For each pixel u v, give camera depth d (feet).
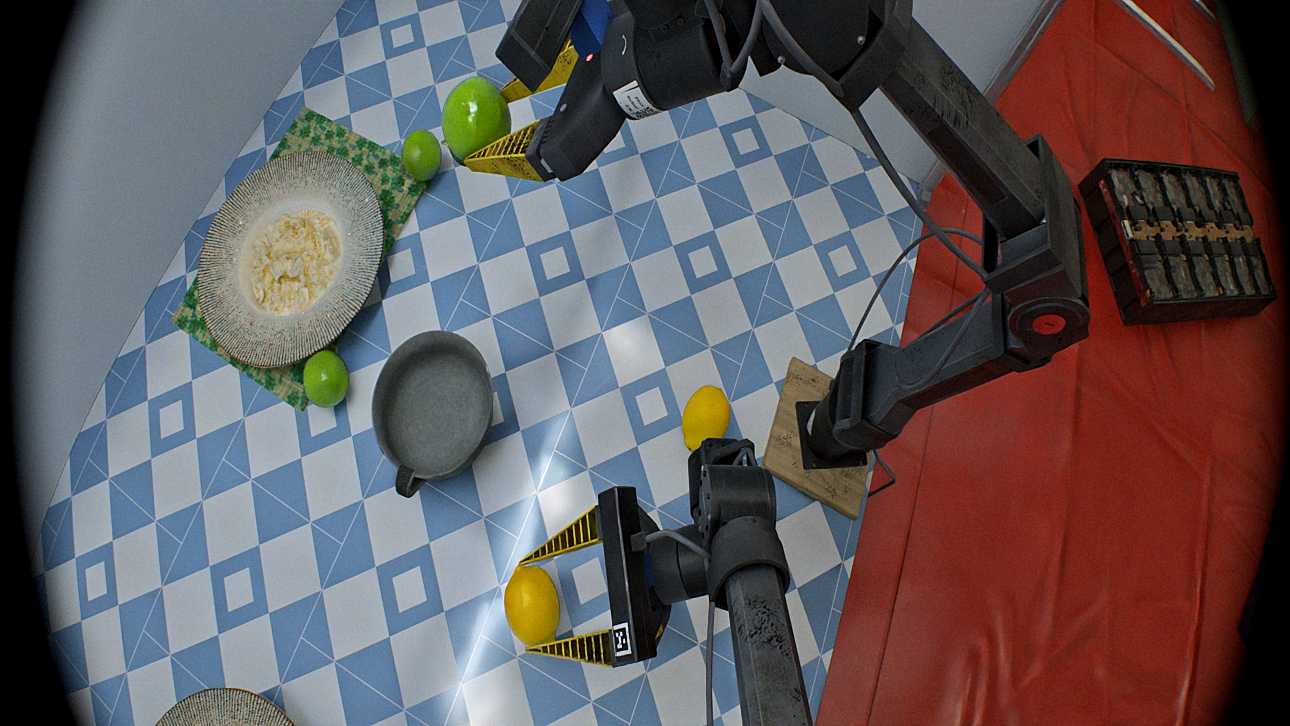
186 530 2.257
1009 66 2.362
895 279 2.953
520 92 1.633
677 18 1.041
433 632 2.253
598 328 2.716
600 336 2.704
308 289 2.529
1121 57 8.106
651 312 2.766
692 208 2.966
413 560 2.328
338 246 2.620
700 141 3.100
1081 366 6.287
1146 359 6.422
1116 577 5.558
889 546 5.461
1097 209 6.809
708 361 2.717
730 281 2.858
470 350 2.317
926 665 5.150
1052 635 5.323
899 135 2.987
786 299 2.857
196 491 2.310
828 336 2.816
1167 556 5.678
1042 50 7.869
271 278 2.535
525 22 1.048
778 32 0.883
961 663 5.178
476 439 2.390
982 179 1.130
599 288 2.779
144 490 2.281
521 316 2.698
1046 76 7.703
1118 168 6.715
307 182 2.634
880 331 2.852
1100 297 6.617
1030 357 1.465
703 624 2.361
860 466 2.575
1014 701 5.104
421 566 2.325
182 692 2.065
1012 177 1.118
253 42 2.672
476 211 2.844
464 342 2.310
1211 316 6.674
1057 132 7.381
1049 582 5.484
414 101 3.014
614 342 2.702
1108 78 7.894
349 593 2.263
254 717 1.943
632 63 1.160
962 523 5.594
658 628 1.809
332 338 2.396
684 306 2.793
